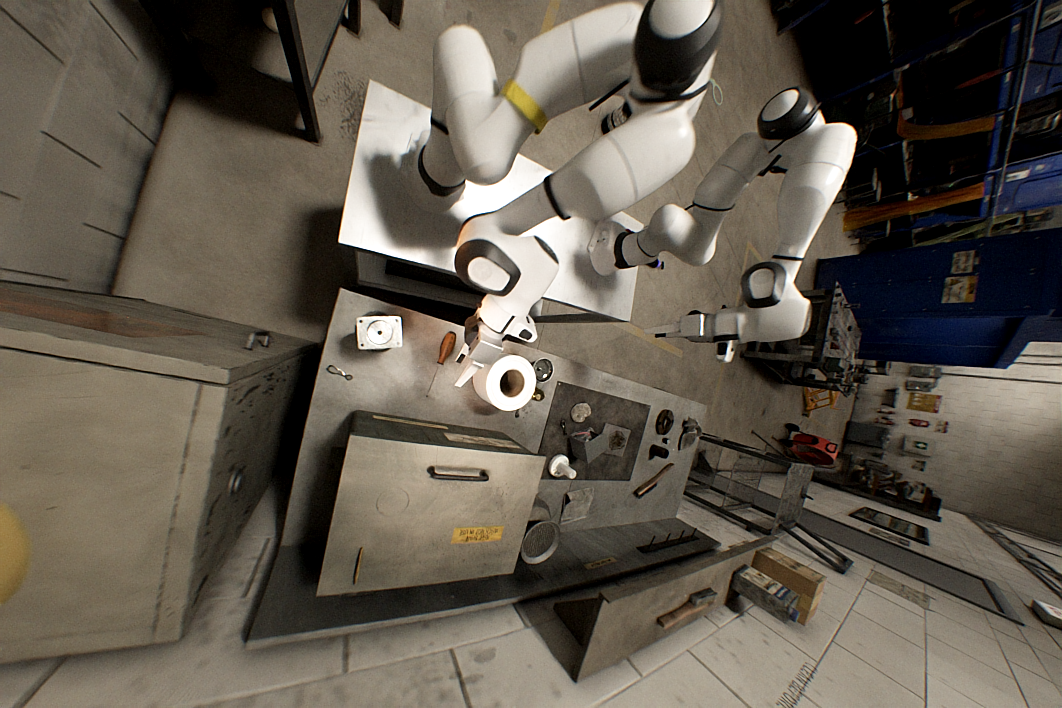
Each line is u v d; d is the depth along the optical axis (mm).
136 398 364
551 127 1864
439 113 498
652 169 376
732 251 3234
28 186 648
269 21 880
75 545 344
